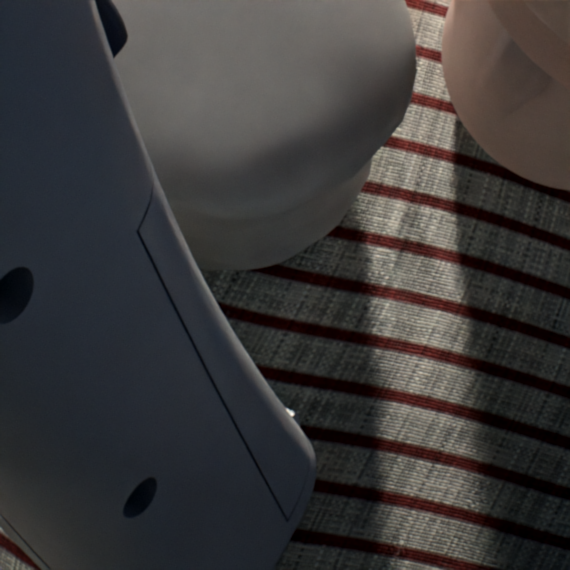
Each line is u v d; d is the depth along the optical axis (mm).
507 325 307
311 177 242
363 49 249
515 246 314
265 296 307
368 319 306
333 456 295
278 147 242
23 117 95
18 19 91
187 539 140
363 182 297
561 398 301
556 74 235
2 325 100
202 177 239
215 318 135
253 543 157
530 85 252
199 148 241
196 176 239
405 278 310
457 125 323
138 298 117
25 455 112
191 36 248
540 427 299
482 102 292
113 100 107
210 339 133
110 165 107
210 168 240
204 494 140
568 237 315
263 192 240
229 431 142
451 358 304
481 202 317
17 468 114
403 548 289
